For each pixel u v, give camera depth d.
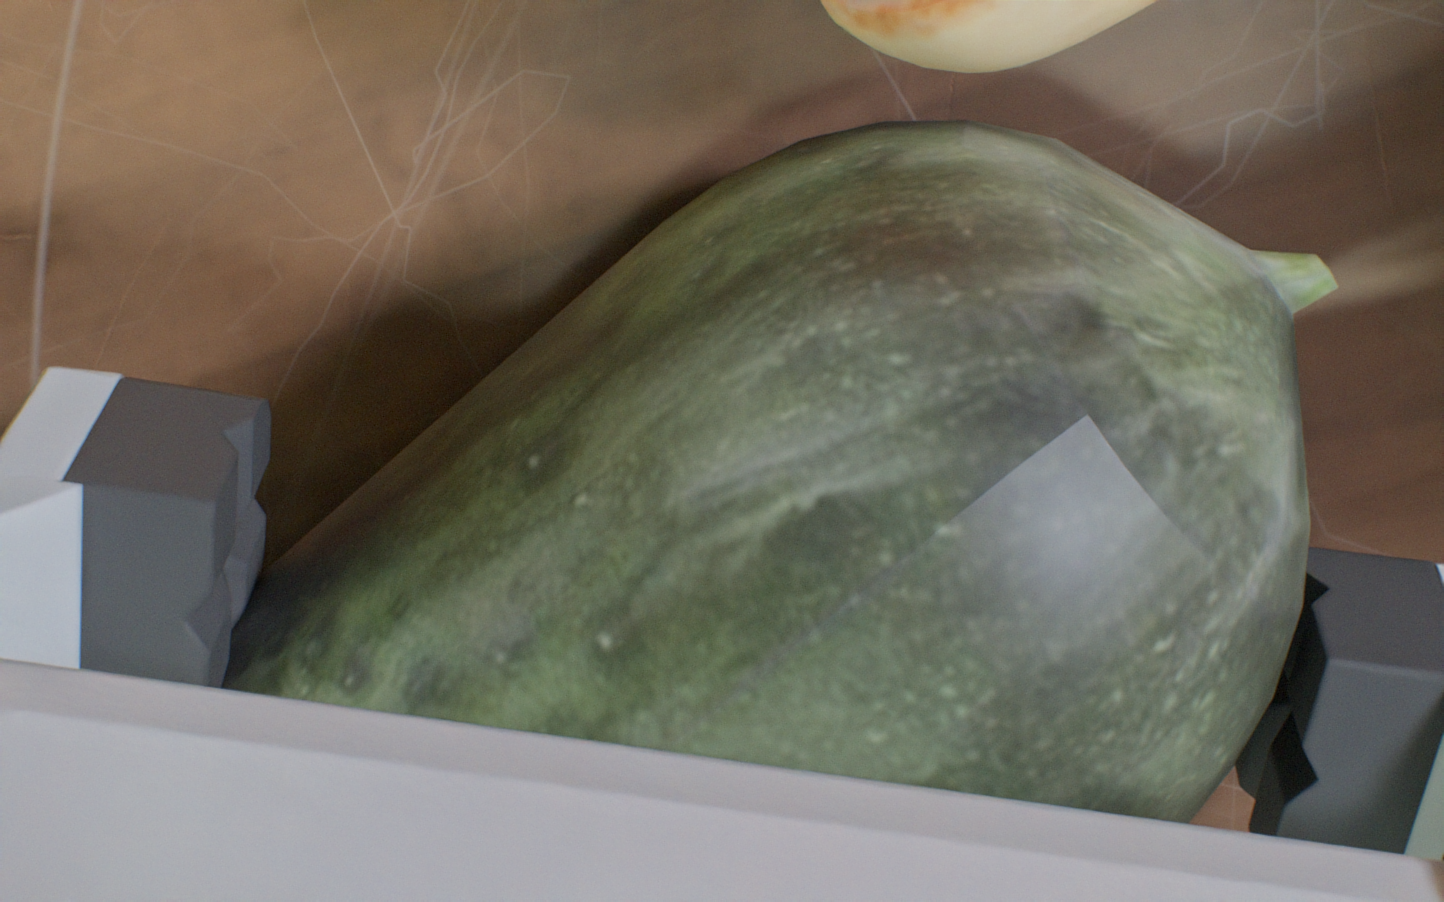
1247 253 0.160
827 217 0.154
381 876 0.111
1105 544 0.143
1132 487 0.143
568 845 0.114
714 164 0.191
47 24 0.199
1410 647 0.158
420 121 0.195
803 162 0.162
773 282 0.151
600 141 0.192
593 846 0.115
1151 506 0.144
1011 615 0.142
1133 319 0.148
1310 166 0.183
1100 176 0.160
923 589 0.142
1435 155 0.181
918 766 0.144
